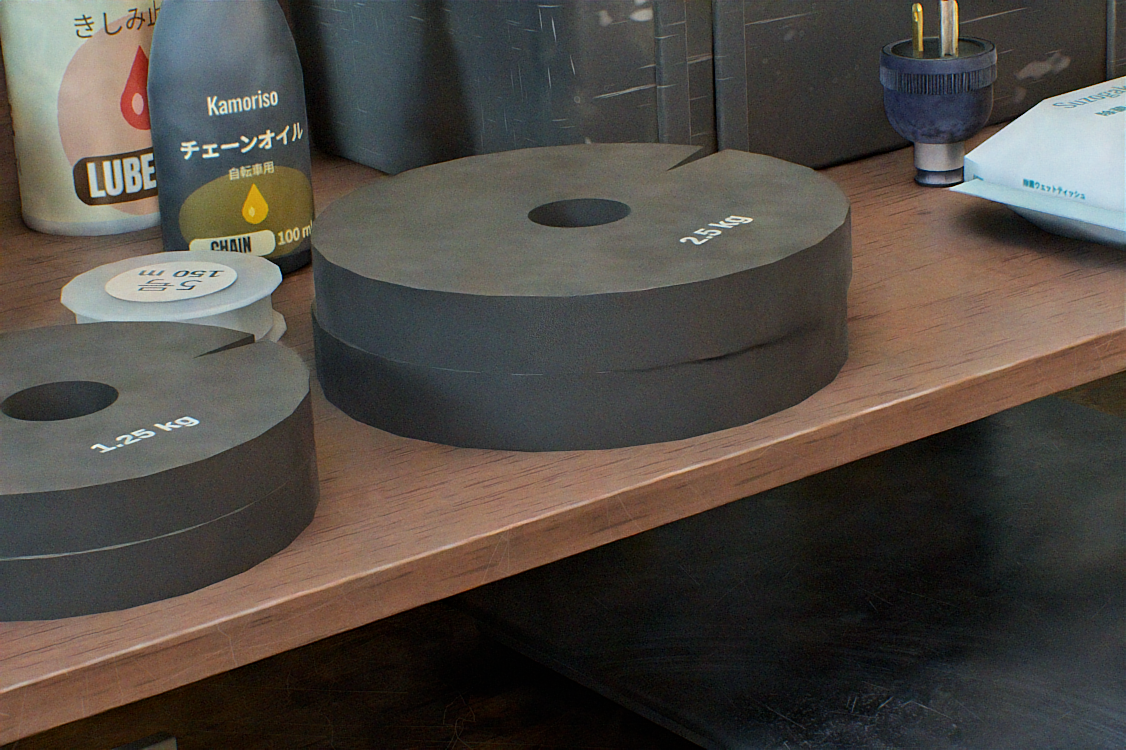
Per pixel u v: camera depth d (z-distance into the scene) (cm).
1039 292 83.7
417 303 73.1
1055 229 88.9
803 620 94.3
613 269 73.6
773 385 74.7
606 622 95.0
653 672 91.1
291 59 88.0
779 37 94.9
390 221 79.2
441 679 97.0
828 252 75.6
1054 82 103.7
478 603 97.2
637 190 80.9
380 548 67.5
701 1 92.4
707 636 93.5
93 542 64.3
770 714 87.7
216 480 65.5
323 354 77.6
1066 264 86.2
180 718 95.2
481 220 78.8
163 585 65.2
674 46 91.7
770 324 73.9
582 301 71.7
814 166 97.8
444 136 96.4
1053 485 104.6
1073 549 98.7
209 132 87.0
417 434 74.5
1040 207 86.4
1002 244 88.6
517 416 73.0
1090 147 86.5
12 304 88.4
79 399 71.2
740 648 92.5
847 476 106.6
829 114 97.4
